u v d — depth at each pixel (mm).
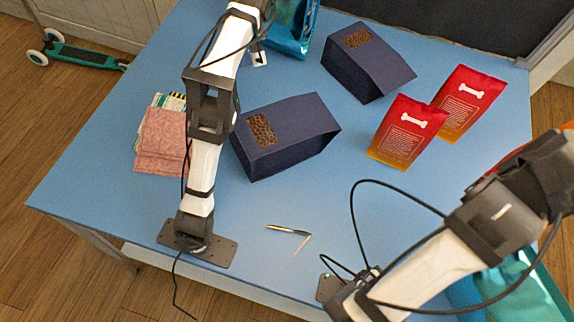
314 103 1009
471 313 783
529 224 373
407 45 1325
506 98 1235
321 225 946
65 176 951
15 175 1858
